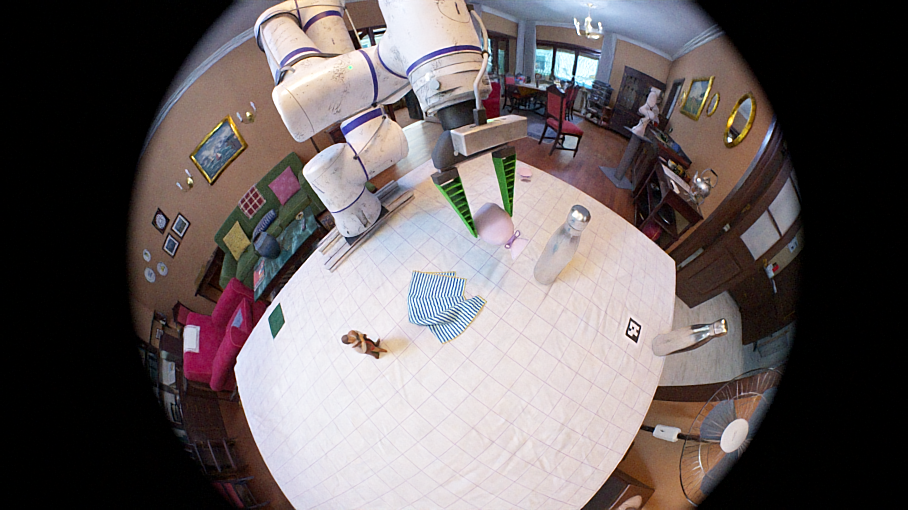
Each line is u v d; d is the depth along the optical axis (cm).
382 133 42.9
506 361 37.7
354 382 35.1
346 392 33.3
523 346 39.2
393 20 7.4
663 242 115.5
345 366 37.4
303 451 18.8
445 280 49.9
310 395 31.0
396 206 64.2
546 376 34.4
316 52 9.4
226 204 97.0
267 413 22.5
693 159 72.3
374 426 28.7
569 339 38.4
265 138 111.1
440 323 41.7
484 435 27.9
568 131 184.1
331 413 29.0
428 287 48.7
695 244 66.5
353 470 19.5
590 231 55.5
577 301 43.4
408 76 13.6
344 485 15.3
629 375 29.1
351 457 22.1
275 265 99.9
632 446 31.3
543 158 218.1
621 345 34.3
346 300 48.4
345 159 39.5
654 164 117.7
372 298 48.5
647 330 34.3
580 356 35.5
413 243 57.7
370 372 37.0
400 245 57.8
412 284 49.2
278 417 23.3
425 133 292.9
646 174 134.1
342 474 17.8
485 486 19.3
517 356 38.1
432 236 58.6
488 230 29.5
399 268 53.2
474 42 10.5
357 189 48.1
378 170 50.1
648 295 39.9
